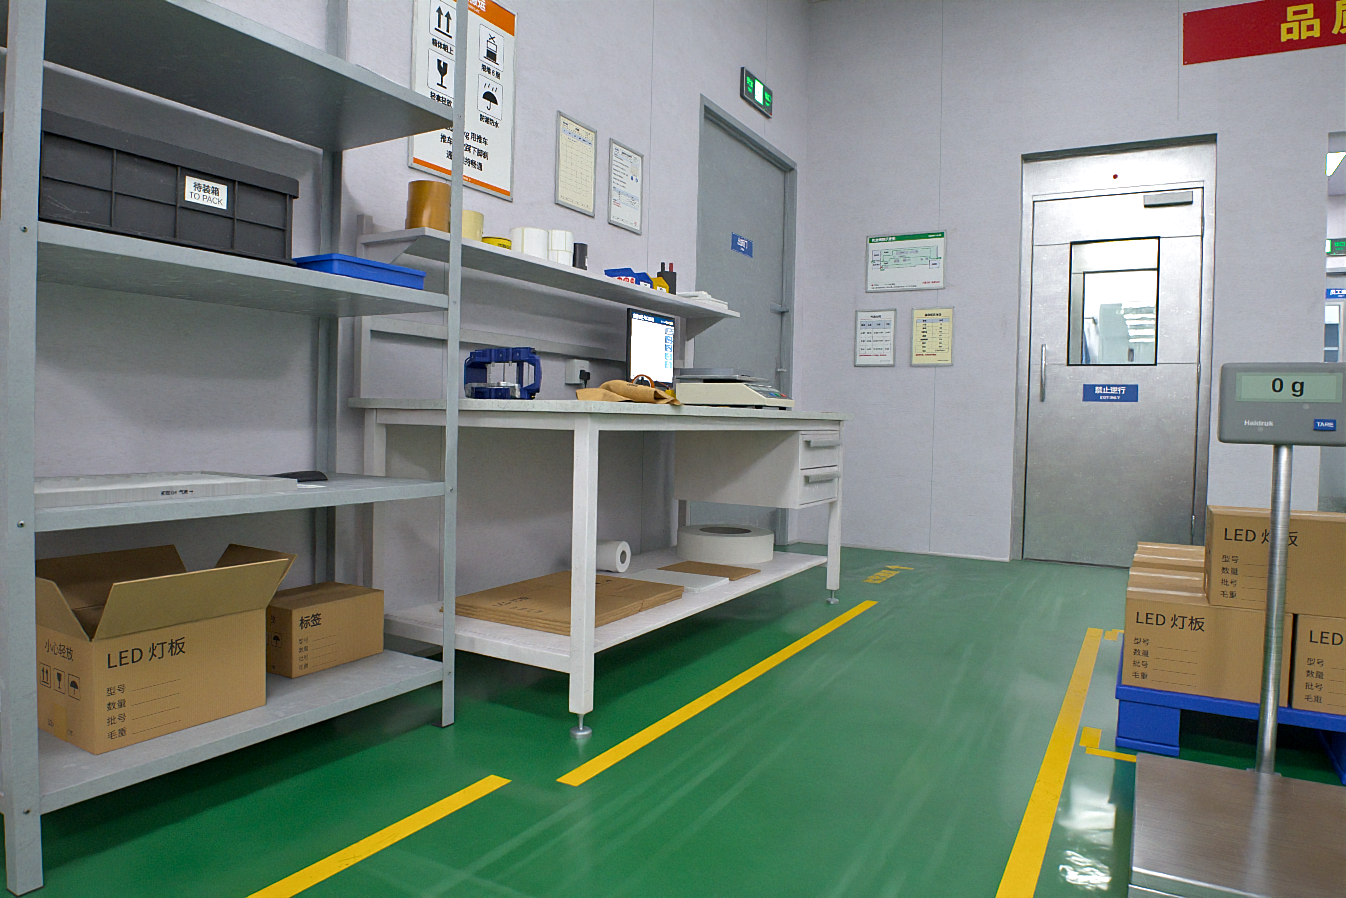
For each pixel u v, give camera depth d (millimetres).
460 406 2012
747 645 2707
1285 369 1539
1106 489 4325
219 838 1383
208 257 1412
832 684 2320
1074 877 1325
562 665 1912
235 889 1234
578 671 1884
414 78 2380
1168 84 4067
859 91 4852
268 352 2028
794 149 4851
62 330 1629
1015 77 4426
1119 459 4293
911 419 4728
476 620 2206
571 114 3031
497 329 2735
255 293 1706
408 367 2415
